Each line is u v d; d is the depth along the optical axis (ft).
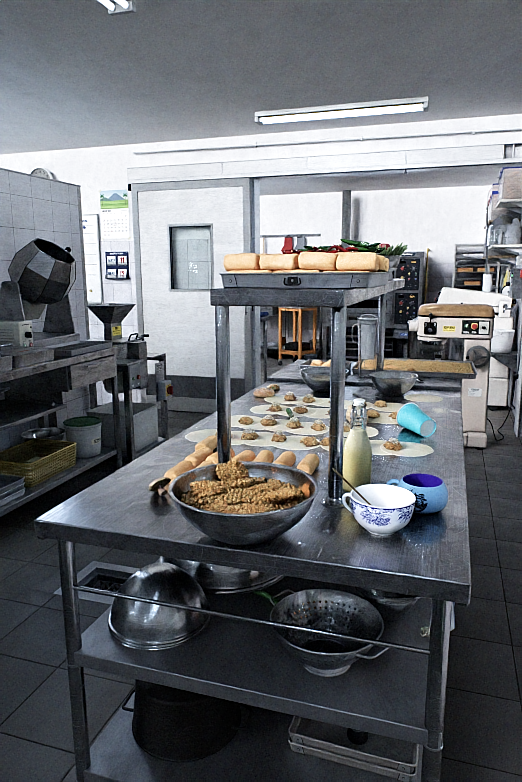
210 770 4.575
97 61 10.685
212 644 4.450
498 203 18.166
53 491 12.014
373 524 3.745
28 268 10.750
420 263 25.496
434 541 3.755
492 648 6.970
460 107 13.835
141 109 13.872
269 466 4.262
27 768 5.318
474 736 5.658
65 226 13.678
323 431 6.318
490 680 6.427
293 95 12.821
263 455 5.129
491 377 18.552
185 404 18.584
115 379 12.103
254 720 5.081
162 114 14.324
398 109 13.189
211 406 18.319
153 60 10.648
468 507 11.103
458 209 27.271
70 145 17.797
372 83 12.023
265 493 3.950
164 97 12.922
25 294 11.076
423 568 3.416
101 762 4.654
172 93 12.633
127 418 12.685
